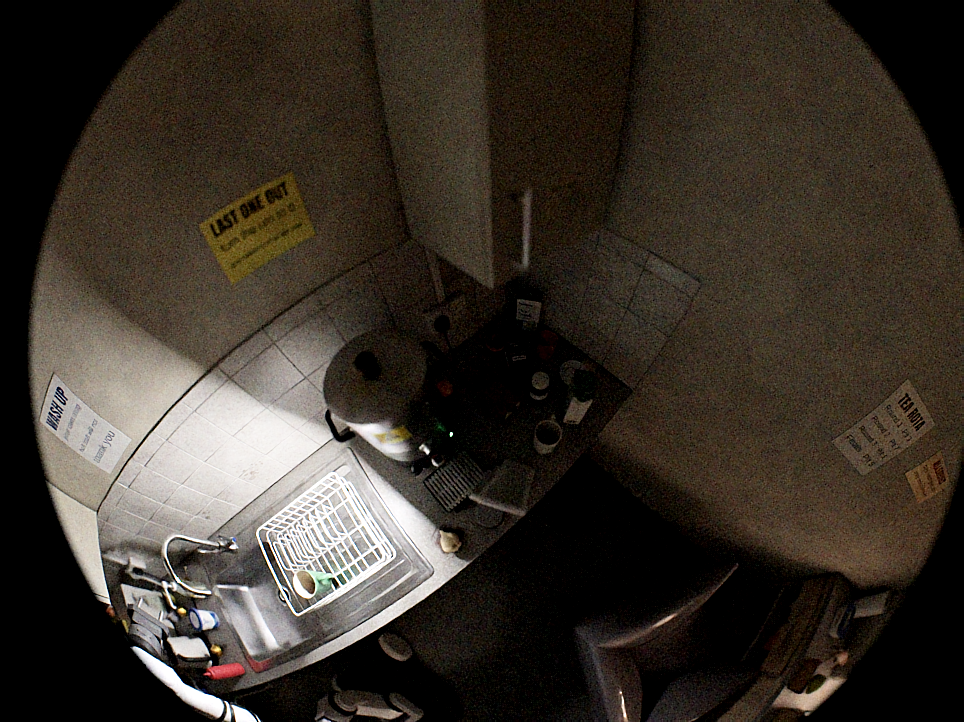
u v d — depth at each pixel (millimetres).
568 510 1456
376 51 285
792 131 197
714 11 129
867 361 237
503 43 200
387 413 484
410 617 1038
